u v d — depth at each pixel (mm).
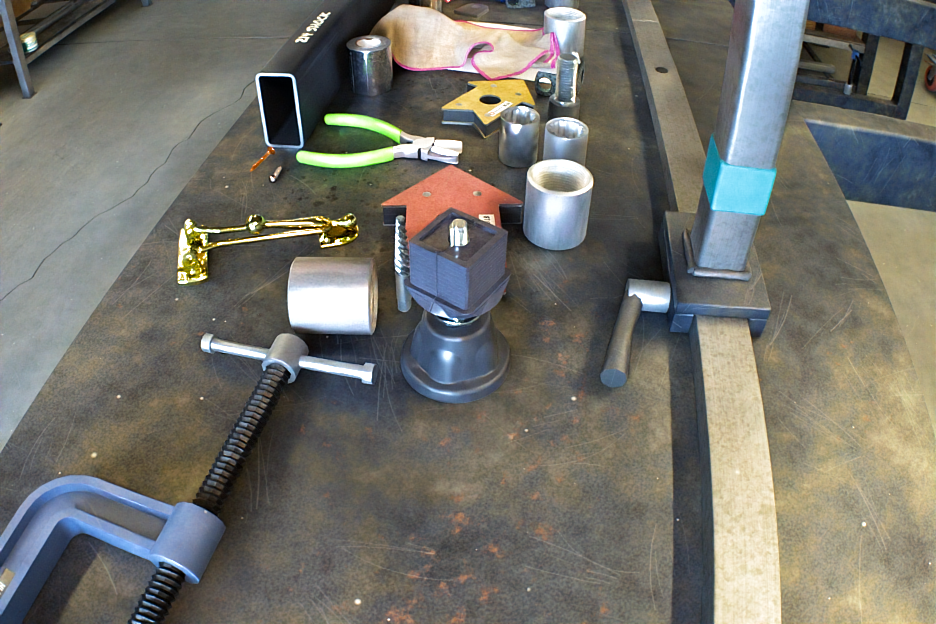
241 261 509
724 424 335
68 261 2102
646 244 494
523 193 556
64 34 3416
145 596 277
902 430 321
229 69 3219
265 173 604
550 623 275
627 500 326
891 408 337
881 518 277
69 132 2844
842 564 263
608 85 707
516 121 591
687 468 336
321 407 396
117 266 2069
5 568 288
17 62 3095
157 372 423
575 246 495
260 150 637
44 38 3306
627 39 812
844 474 309
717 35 827
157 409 398
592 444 359
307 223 513
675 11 899
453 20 877
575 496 333
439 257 349
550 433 368
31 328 1852
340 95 717
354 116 653
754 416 335
